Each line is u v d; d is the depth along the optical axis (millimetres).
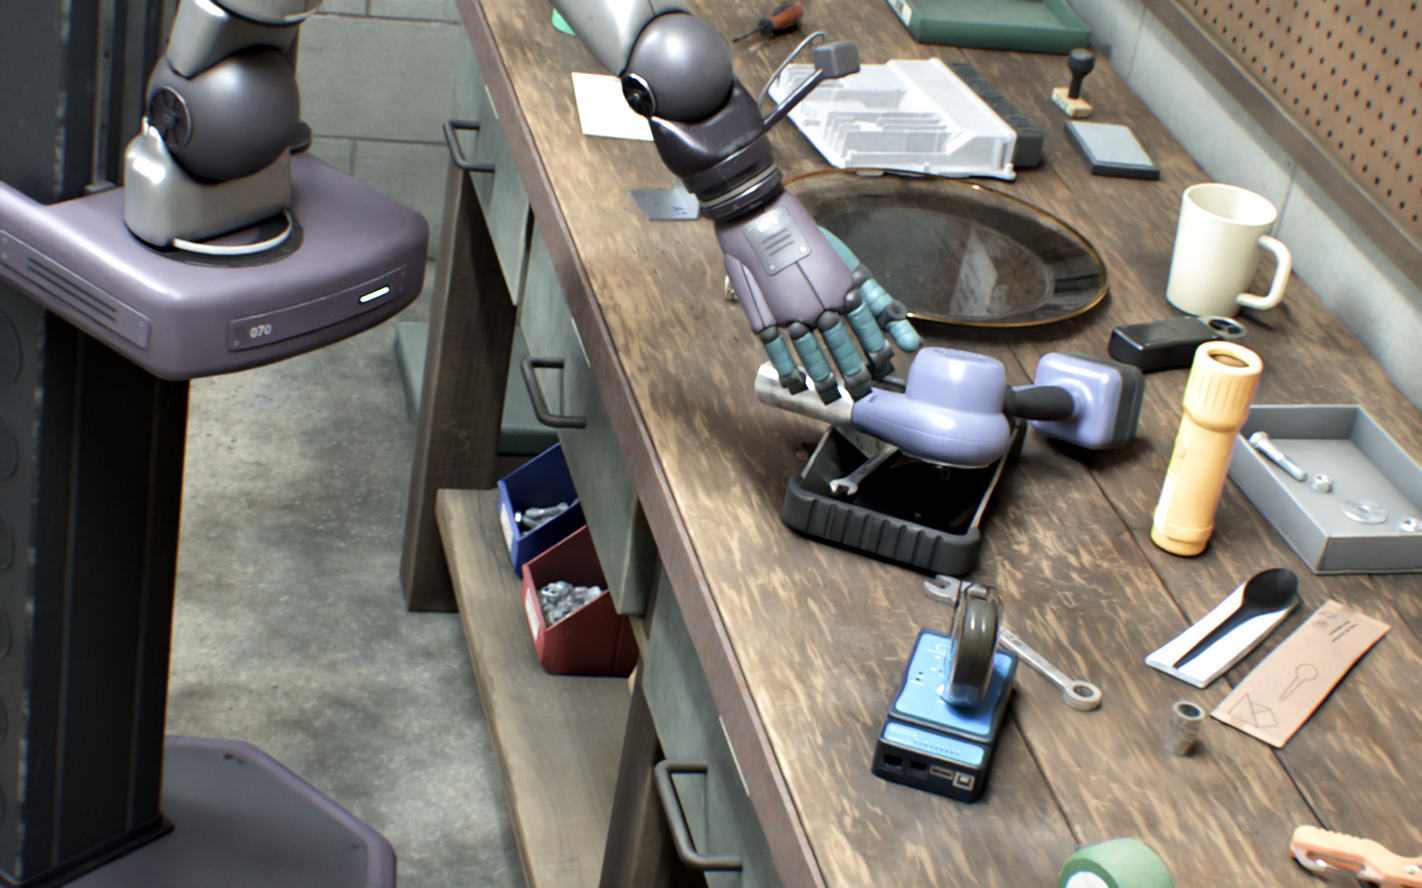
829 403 1849
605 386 2146
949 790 1668
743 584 1854
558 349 2440
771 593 1850
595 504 2275
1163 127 2782
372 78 4120
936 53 2868
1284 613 1927
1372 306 2373
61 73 2051
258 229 2103
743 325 2212
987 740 1680
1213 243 2331
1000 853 1628
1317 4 2454
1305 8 2477
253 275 2032
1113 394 2051
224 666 3228
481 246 3154
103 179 2121
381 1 4061
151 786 2498
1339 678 1871
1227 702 1816
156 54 2116
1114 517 2026
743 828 1812
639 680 2198
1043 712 1774
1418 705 1856
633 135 2526
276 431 3742
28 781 2360
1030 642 1849
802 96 1807
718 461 2002
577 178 2423
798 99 1807
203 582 3380
